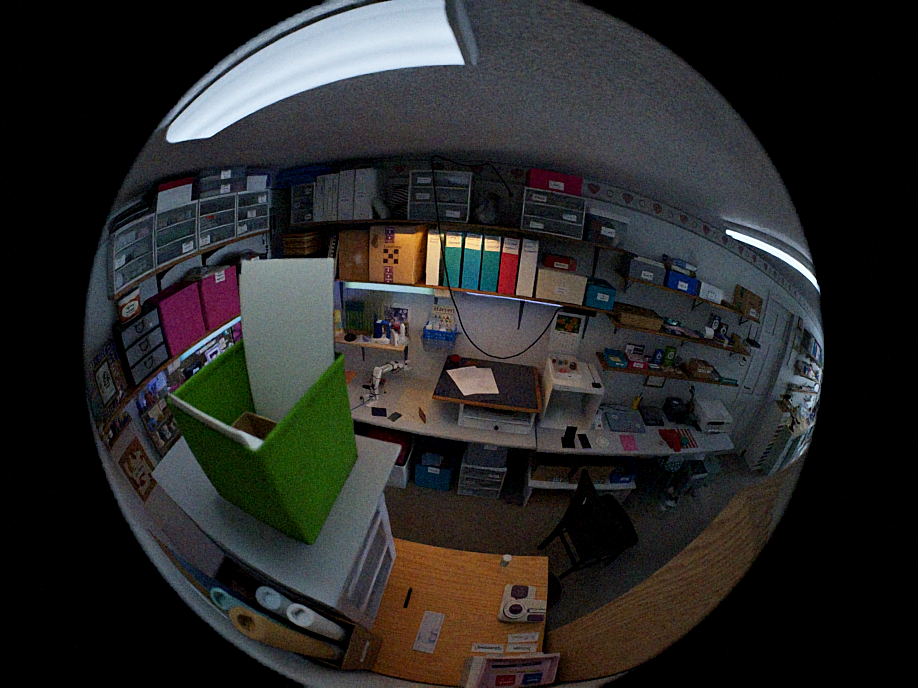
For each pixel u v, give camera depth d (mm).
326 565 383
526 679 320
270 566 342
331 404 491
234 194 1035
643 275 1571
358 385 2254
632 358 1944
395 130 937
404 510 2066
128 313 552
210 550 773
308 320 491
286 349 516
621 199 1568
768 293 1447
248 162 1029
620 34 111
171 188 600
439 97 569
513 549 1784
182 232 791
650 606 274
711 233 1465
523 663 394
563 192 1428
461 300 2075
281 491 337
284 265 468
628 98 336
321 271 462
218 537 346
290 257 1767
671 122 345
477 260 1658
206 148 529
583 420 2023
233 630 136
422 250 1838
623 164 941
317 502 443
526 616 676
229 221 1112
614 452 1724
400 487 2259
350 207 1619
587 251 1779
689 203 1156
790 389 1510
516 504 2143
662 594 267
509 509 2125
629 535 1378
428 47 225
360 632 400
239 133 545
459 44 214
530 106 568
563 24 149
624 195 1550
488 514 2081
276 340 515
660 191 1206
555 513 2070
